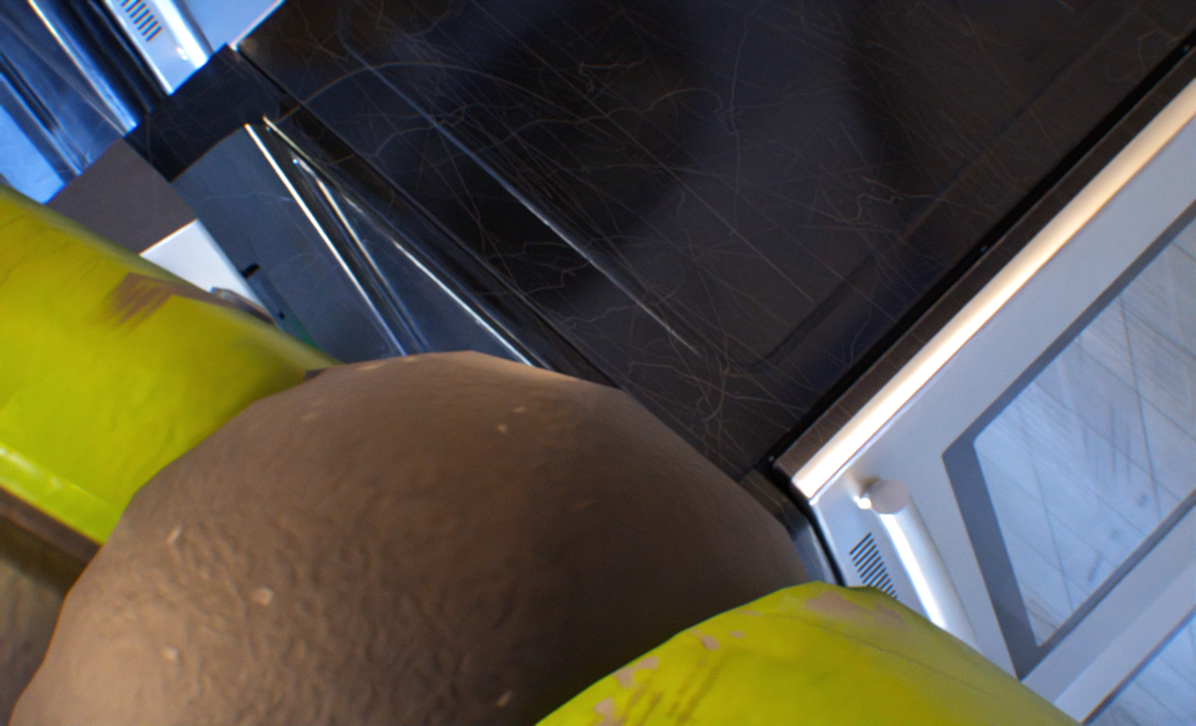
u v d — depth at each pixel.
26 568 0.073
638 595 0.070
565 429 0.073
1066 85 2.269
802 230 2.267
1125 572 2.771
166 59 3.336
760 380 2.221
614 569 0.070
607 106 2.353
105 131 3.613
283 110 2.420
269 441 0.073
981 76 2.289
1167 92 2.255
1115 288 2.336
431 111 2.387
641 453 0.074
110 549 0.073
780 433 2.200
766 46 2.343
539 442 0.073
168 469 0.074
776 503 2.181
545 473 0.072
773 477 2.237
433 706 0.068
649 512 0.072
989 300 2.213
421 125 2.384
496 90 2.382
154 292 0.077
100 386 0.075
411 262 2.354
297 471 0.071
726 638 0.068
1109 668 2.932
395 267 2.466
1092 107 2.256
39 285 0.078
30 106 4.154
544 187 2.334
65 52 3.245
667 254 2.284
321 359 0.079
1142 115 2.252
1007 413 2.815
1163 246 2.351
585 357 2.264
